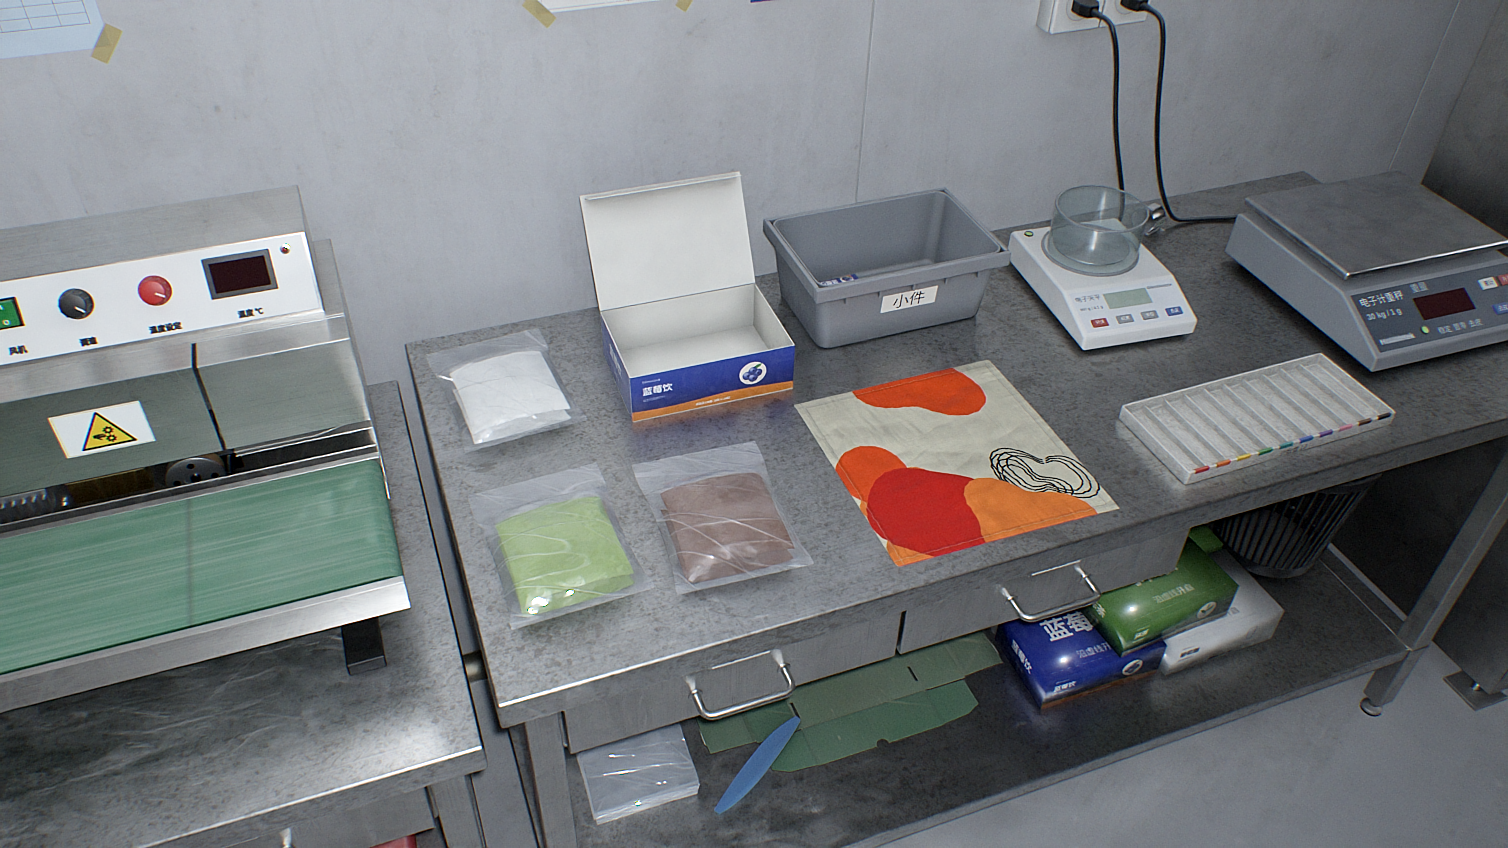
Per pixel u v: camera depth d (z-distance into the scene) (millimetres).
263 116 1432
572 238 1699
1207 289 1791
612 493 1416
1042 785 1826
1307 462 1489
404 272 1634
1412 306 1651
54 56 1308
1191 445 1503
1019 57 1787
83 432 1200
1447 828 1983
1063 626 1949
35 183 1385
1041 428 1527
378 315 1662
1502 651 2077
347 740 1211
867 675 1951
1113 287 1688
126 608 1154
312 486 1292
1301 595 2114
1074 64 1833
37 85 1320
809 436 1505
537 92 1541
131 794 1157
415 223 1594
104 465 1233
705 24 1567
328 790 1166
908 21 1677
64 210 1416
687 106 1633
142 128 1390
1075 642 1924
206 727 1219
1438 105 2204
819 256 1749
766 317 1621
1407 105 2173
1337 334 1661
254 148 1452
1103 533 1385
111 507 1268
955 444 1499
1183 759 2076
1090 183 2004
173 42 1344
